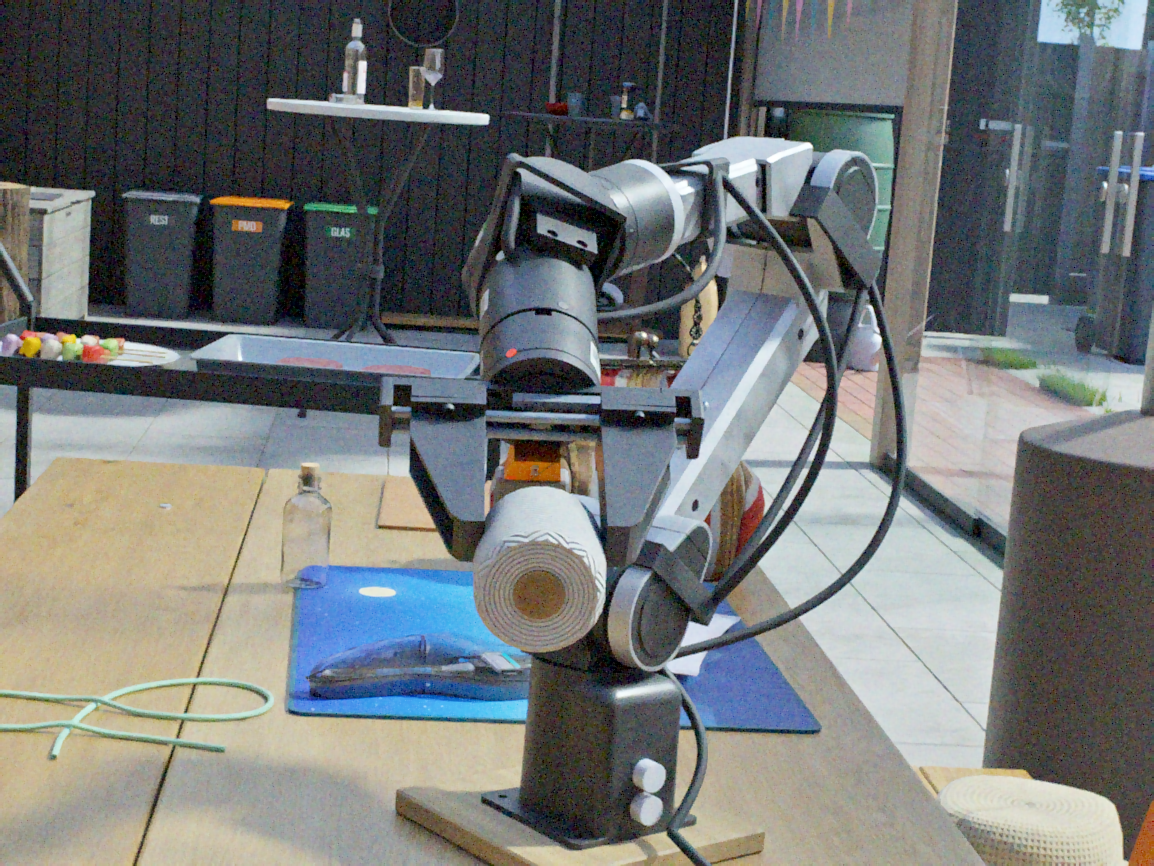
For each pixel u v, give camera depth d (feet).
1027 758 9.749
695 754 4.364
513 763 4.218
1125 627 9.387
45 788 3.873
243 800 3.887
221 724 4.330
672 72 33.654
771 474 22.329
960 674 14.744
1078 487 9.444
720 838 3.741
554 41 33.295
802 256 4.041
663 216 3.593
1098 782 9.523
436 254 33.830
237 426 22.864
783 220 4.021
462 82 33.391
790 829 3.950
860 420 26.795
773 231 3.705
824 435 3.693
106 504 6.406
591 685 3.671
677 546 3.698
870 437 25.424
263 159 33.400
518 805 3.795
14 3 32.580
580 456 5.722
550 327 3.149
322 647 4.937
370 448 22.090
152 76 32.955
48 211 26.781
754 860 3.772
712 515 5.886
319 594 5.443
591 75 33.547
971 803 6.215
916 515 20.600
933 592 17.265
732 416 3.905
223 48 32.973
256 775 4.031
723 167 3.734
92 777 3.952
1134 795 9.485
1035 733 9.702
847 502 21.024
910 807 4.128
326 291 32.314
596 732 3.641
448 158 33.580
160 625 5.063
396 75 33.279
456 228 33.786
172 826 3.727
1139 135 16.323
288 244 33.611
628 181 3.565
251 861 3.589
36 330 10.171
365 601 5.405
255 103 33.164
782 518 3.726
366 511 6.589
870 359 32.023
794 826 3.968
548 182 3.311
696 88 33.733
